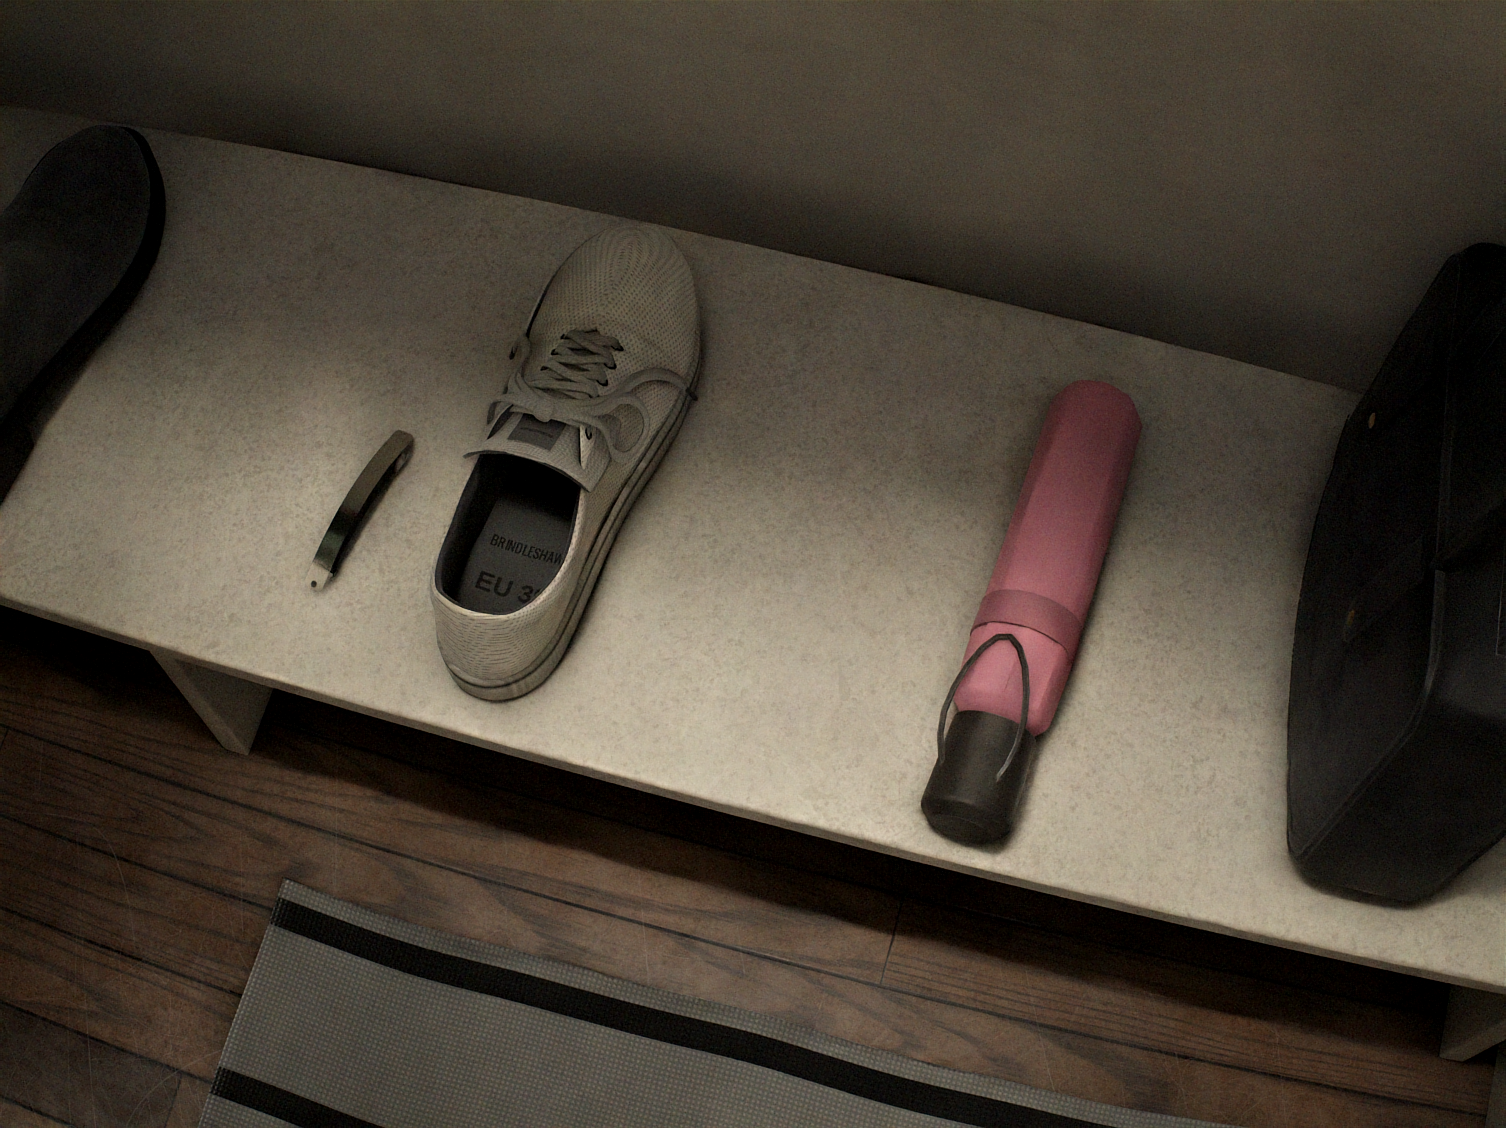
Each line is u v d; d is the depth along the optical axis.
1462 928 0.831
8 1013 1.018
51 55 1.049
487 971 1.026
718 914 1.051
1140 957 1.036
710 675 0.894
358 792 1.084
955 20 0.835
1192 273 0.956
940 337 0.980
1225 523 0.930
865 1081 0.997
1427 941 0.828
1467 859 0.772
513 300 0.992
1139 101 0.848
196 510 0.936
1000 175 0.930
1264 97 0.818
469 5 0.917
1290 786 0.830
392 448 0.937
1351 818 0.762
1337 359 0.985
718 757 0.875
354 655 0.899
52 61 1.055
